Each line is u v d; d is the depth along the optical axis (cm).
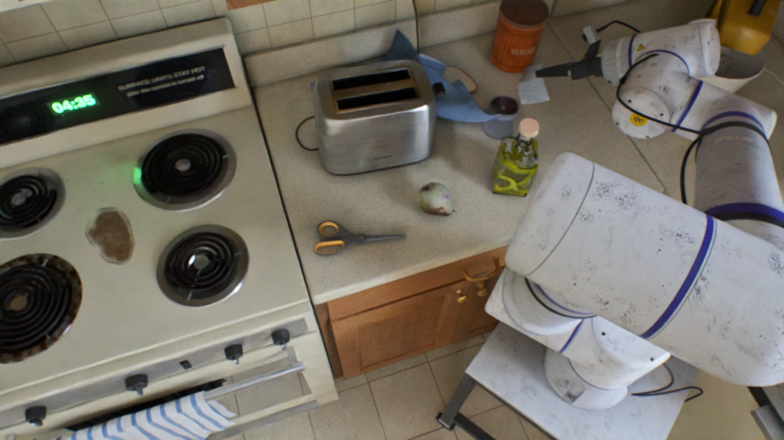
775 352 44.1
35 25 108.7
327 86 115.6
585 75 111.5
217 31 118.3
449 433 184.5
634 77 95.0
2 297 108.6
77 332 106.6
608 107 139.5
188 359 110.0
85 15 110.7
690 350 47.7
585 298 50.6
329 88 123.5
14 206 125.6
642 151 132.1
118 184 124.5
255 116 135.3
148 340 106.0
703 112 90.7
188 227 119.0
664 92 91.0
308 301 112.0
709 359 47.2
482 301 160.6
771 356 44.3
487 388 124.3
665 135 134.7
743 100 90.5
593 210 48.1
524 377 123.5
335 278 113.8
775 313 43.8
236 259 117.1
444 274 129.7
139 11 114.1
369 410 188.1
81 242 116.8
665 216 47.7
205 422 126.8
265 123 134.7
